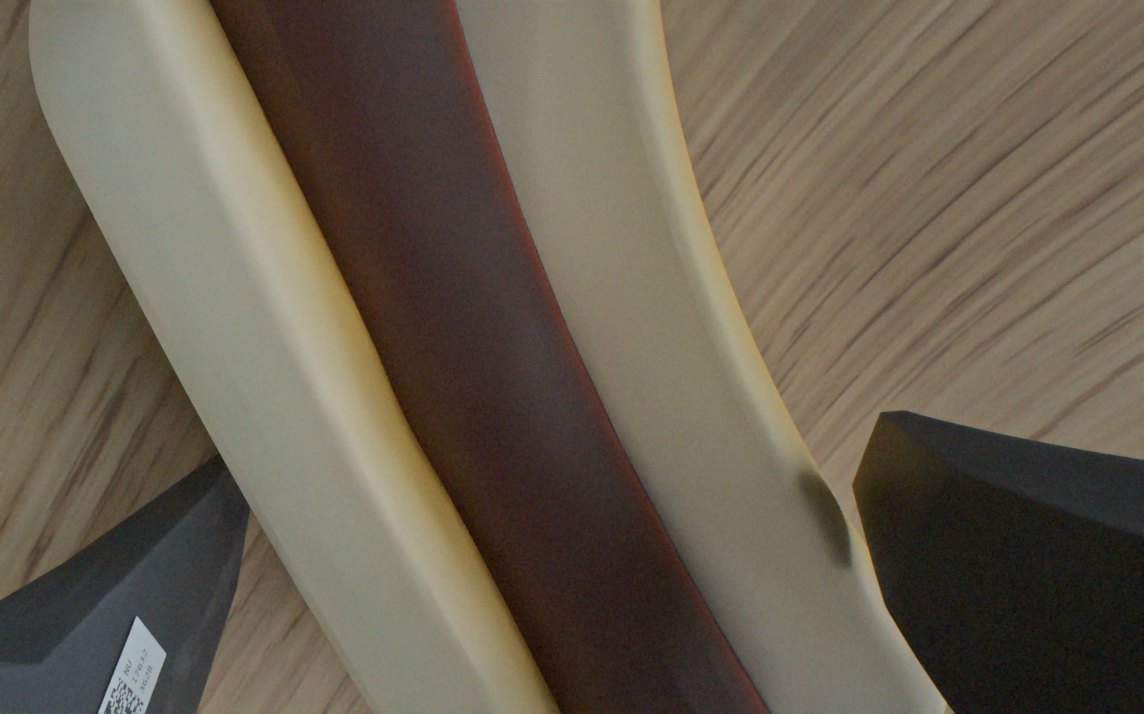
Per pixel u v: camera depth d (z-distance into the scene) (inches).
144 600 4.04
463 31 3.56
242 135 3.35
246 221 3.37
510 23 3.44
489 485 4.01
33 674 3.34
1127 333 5.63
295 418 3.74
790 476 3.86
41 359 5.10
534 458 3.92
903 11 5.05
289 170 3.65
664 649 4.03
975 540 3.33
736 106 5.08
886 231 5.35
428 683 4.08
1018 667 3.29
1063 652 3.15
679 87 5.02
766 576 4.04
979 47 5.14
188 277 3.58
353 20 3.21
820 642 4.04
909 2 5.05
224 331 3.66
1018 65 5.19
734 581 4.15
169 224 3.46
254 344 3.62
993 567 3.29
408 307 3.76
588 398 3.95
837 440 5.68
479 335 3.76
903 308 5.48
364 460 3.78
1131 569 2.95
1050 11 5.14
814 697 4.20
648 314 3.84
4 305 5.00
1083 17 5.17
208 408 4.09
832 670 4.08
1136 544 2.93
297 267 3.58
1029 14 5.13
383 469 3.87
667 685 4.04
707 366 3.81
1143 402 5.75
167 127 3.21
